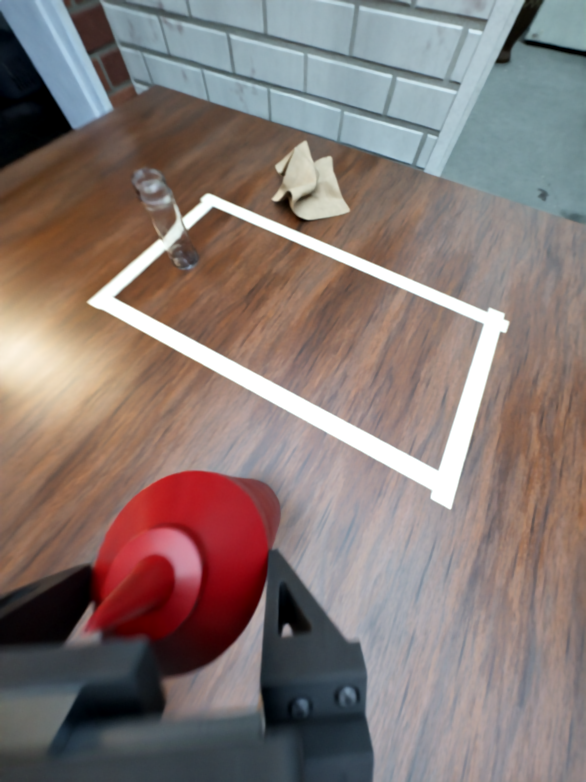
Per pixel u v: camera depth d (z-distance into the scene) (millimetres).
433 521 284
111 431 316
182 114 620
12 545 268
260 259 436
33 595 88
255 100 706
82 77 740
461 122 584
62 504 284
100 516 280
